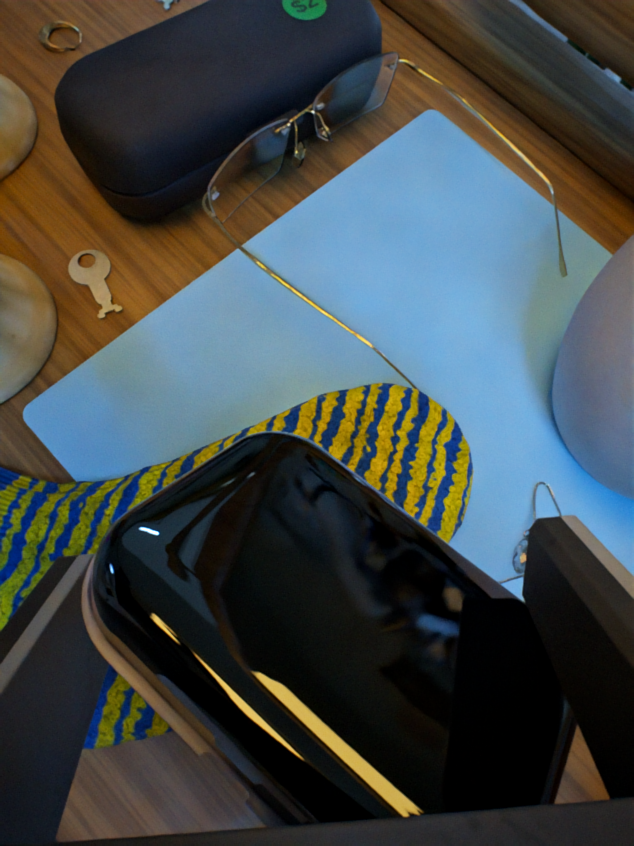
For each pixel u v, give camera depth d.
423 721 0.086
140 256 0.267
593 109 0.293
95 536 0.208
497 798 0.081
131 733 0.193
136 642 0.087
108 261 0.263
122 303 0.259
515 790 0.083
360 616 0.096
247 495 0.108
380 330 0.261
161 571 0.091
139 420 0.238
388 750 0.082
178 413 0.240
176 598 0.089
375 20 0.265
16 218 0.268
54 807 0.084
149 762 0.203
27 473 0.231
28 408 0.235
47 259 0.263
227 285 0.262
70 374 0.242
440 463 0.227
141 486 0.214
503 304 0.271
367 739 0.082
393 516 0.117
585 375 0.199
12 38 0.303
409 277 0.272
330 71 0.260
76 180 0.278
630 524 0.242
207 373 0.247
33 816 0.078
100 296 0.257
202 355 0.250
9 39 0.303
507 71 0.305
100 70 0.237
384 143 0.296
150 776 0.201
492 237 0.283
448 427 0.231
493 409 0.253
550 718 0.094
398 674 0.091
